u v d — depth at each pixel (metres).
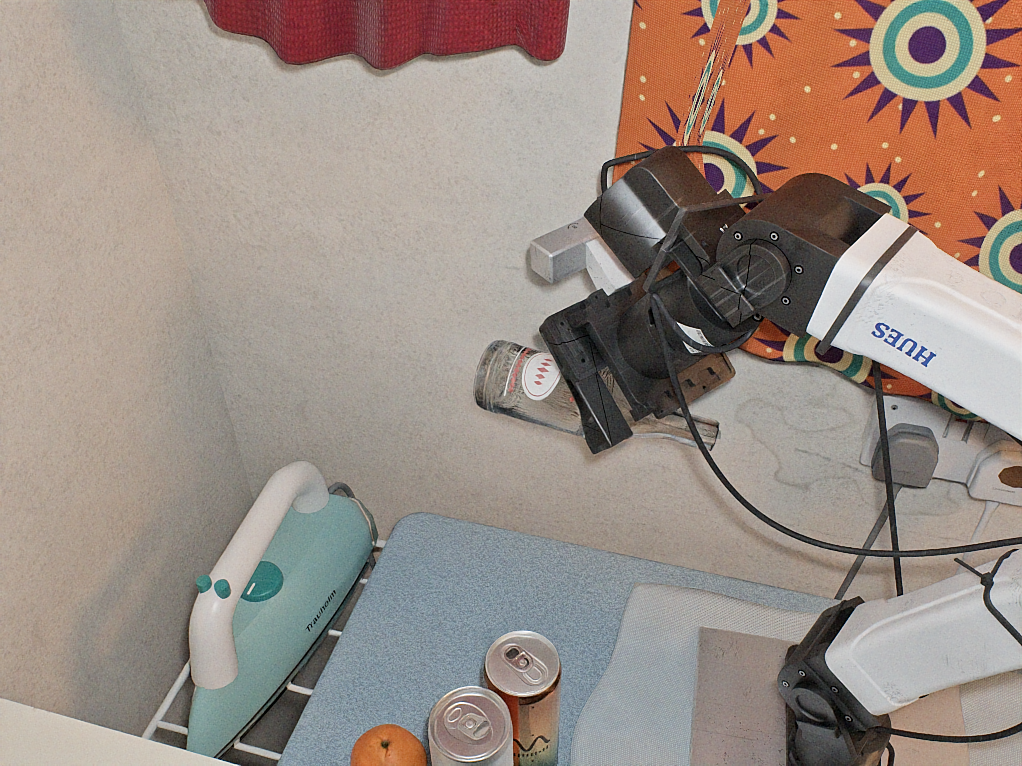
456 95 0.767
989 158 0.613
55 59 0.745
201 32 0.794
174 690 0.853
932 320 0.477
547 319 0.668
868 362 0.735
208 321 1.016
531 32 0.633
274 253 0.929
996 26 0.559
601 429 0.666
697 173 0.572
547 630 0.876
